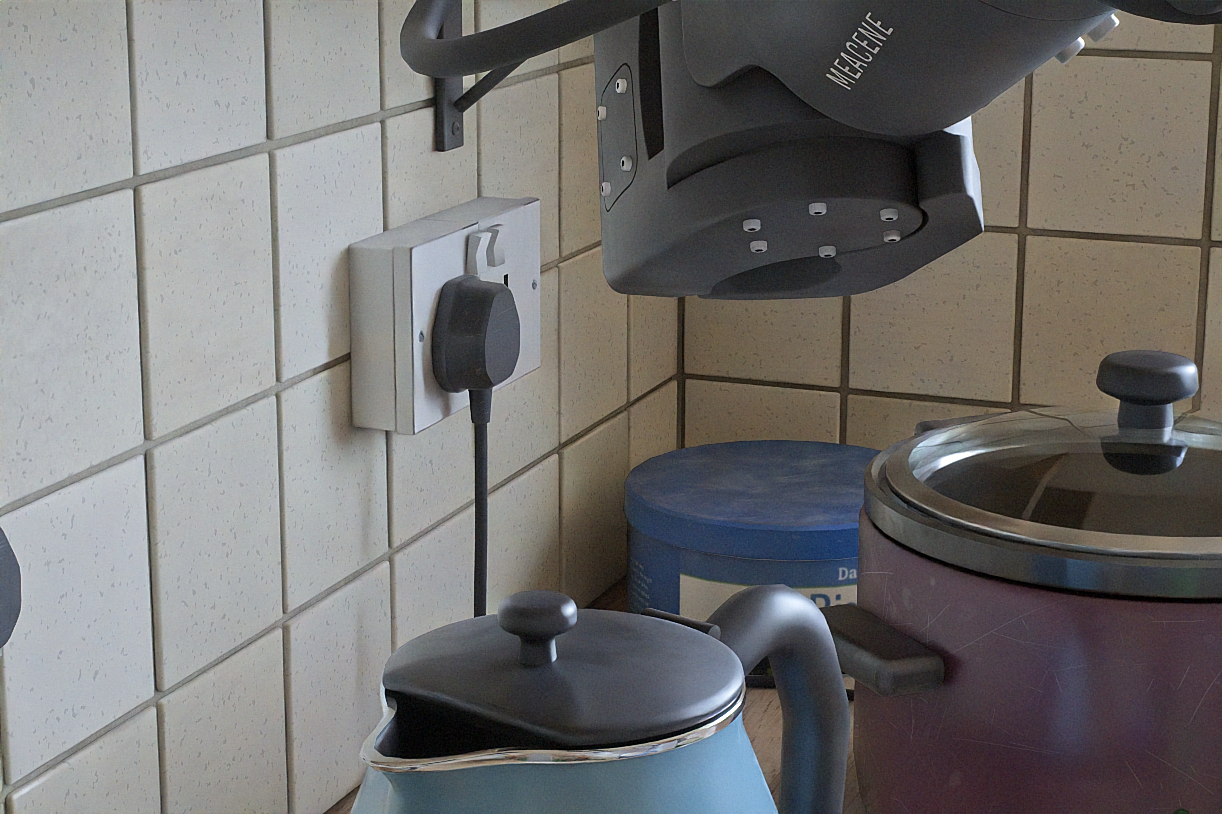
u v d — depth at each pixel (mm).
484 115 1245
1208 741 996
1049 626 999
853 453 1458
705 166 530
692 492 1378
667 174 534
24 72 880
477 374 1135
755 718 1278
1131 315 1439
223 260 1020
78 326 927
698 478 1405
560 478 1388
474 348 1131
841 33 469
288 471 1090
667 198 542
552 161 1332
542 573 1372
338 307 1118
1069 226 1440
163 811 1020
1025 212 1451
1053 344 1459
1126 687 993
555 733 725
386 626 1194
